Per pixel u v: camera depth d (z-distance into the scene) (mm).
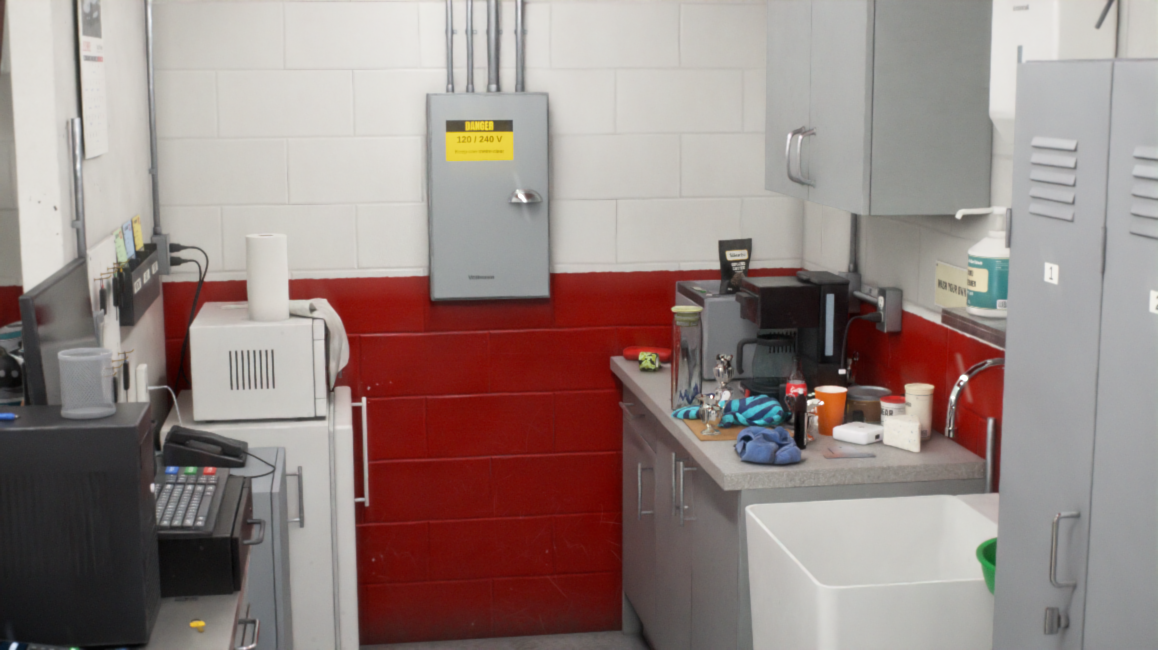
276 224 4588
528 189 4585
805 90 3767
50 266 2959
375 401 4718
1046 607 2134
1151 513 1901
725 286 4635
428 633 4861
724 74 4726
